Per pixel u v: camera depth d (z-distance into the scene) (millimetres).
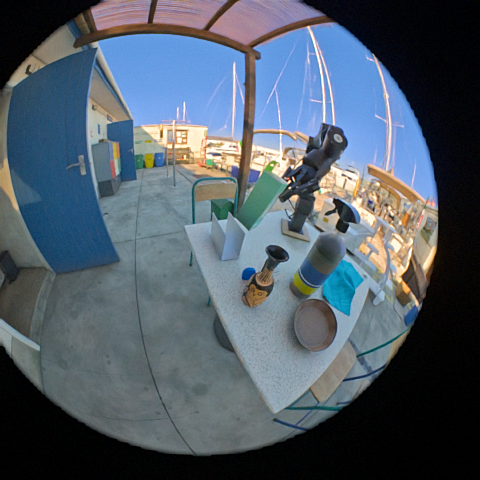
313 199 439
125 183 3766
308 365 98
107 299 823
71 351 305
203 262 386
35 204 528
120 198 2690
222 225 564
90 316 639
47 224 657
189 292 1009
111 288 926
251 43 527
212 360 532
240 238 388
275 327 205
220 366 491
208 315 835
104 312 715
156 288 1012
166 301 917
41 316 366
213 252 424
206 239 480
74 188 718
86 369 249
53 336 305
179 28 341
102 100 1825
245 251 430
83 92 406
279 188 254
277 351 154
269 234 515
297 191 255
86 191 786
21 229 531
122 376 327
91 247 988
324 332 149
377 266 824
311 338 151
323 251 199
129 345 550
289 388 67
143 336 636
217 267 370
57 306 557
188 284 1078
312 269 223
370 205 2671
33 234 573
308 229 552
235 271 357
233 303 271
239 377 406
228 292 299
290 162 6360
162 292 986
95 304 747
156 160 6132
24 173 366
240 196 1519
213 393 315
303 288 244
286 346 158
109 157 2420
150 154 5850
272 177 258
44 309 444
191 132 6461
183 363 506
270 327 207
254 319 231
